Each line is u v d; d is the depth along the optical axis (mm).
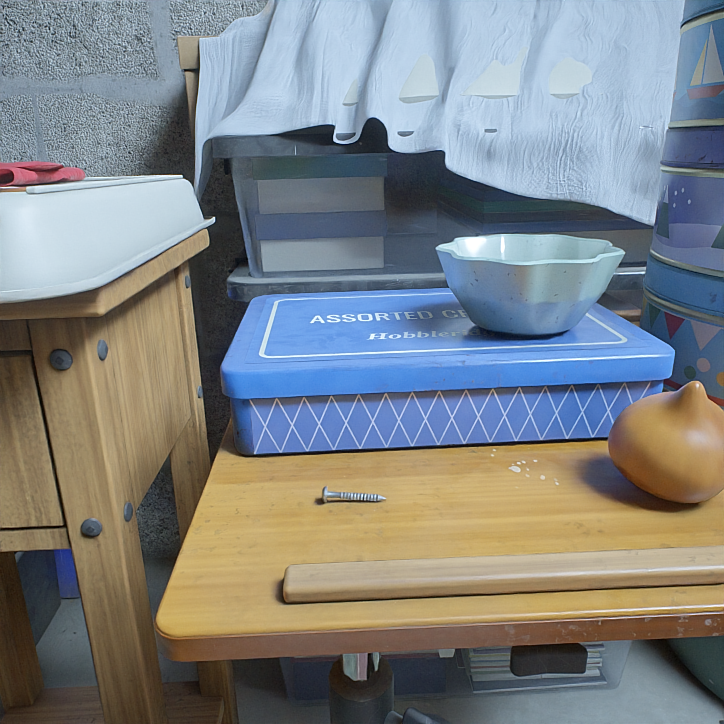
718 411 299
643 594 246
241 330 417
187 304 639
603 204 666
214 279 1116
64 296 357
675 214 413
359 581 245
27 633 769
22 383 395
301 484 333
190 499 694
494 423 362
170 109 1021
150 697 478
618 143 660
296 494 323
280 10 748
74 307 359
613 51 716
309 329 413
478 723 915
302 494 323
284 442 358
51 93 1006
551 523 293
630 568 248
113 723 477
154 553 1302
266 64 703
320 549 279
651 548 273
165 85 1008
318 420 355
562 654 282
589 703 942
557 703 944
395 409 355
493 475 336
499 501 312
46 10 968
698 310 398
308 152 653
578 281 349
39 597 1085
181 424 621
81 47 987
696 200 391
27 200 324
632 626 239
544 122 660
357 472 343
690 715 918
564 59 711
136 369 492
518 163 663
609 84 682
